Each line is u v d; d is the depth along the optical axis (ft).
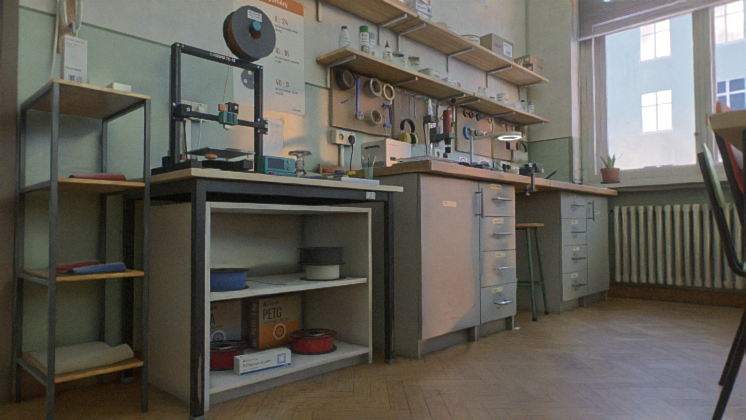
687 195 12.036
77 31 5.886
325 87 8.785
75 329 5.826
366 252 6.831
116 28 6.252
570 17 13.706
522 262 11.102
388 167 7.384
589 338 8.222
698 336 8.327
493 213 8.448
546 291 10.698
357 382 5.932
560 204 10.527
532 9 14.472
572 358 6.969
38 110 5.616
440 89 10.433
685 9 11.849
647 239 12.632
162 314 5.738
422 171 6.986
